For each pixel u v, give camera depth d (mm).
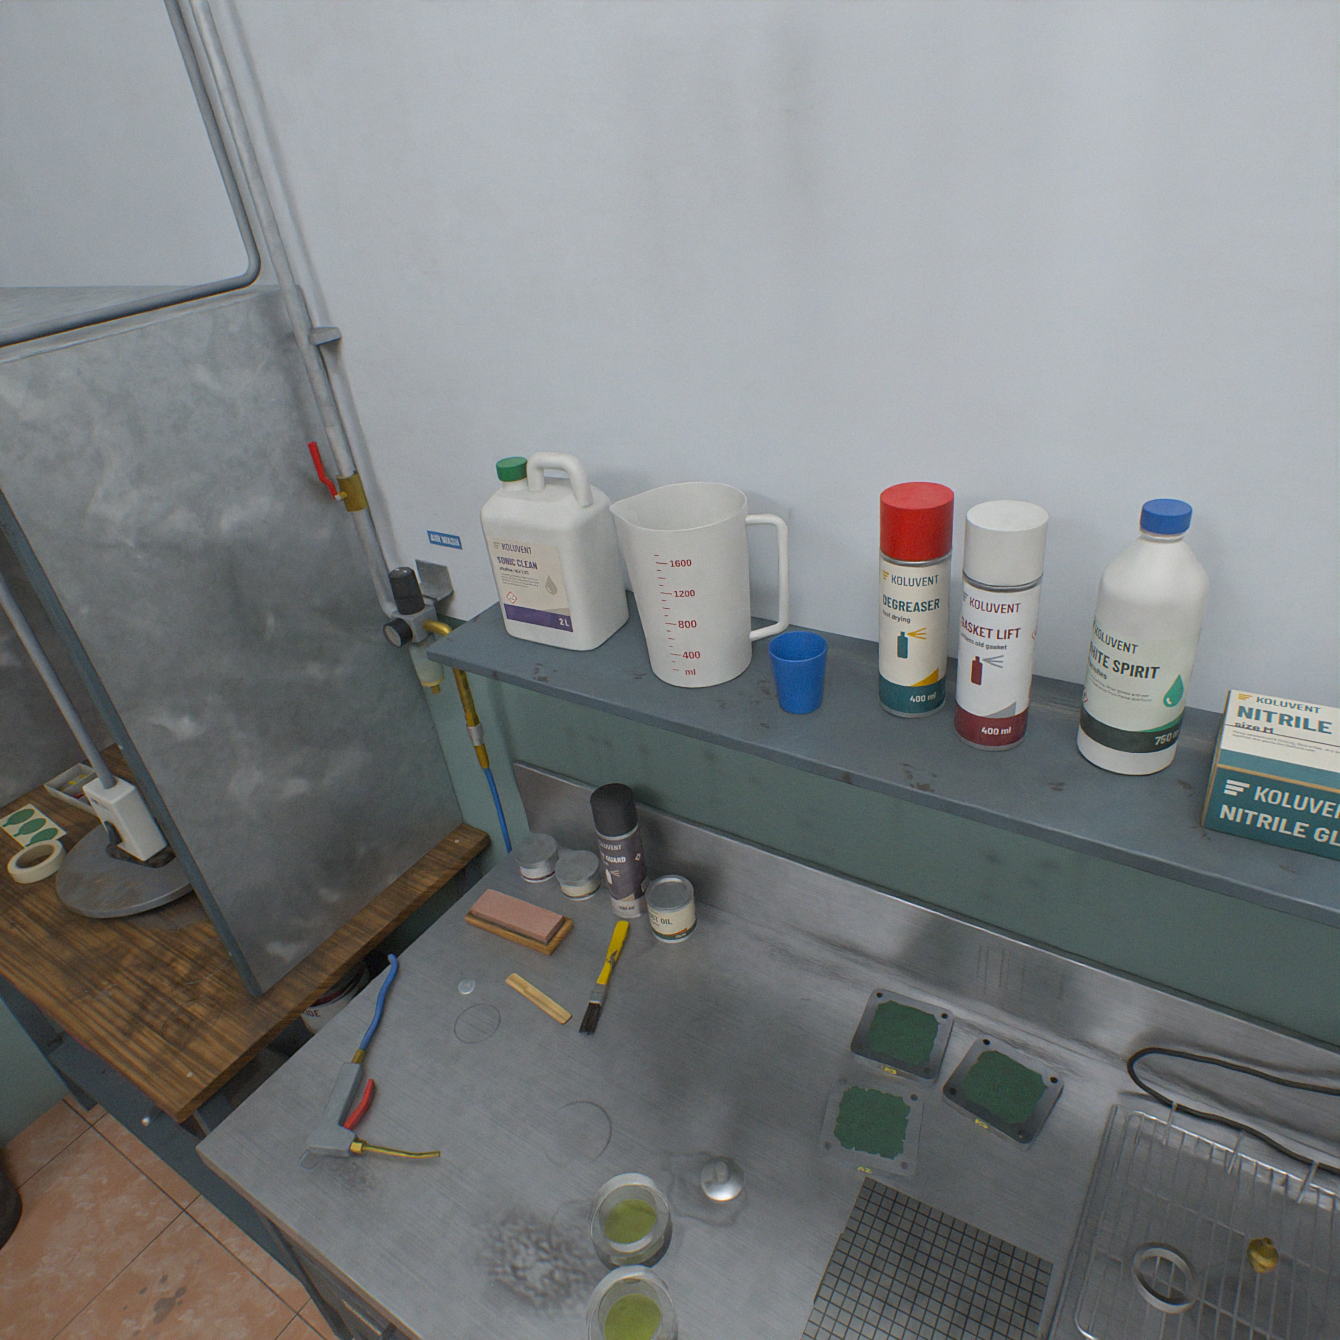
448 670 1568
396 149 1077
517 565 1072
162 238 1407
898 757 865
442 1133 1182
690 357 999
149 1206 2051
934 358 855
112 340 1102
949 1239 975
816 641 939
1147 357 759
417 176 1080
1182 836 740
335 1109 1208
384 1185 1133
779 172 848
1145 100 676
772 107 823
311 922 1539
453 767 1722
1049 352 798
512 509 1041
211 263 1372
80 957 1605
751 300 927
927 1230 985
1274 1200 1002
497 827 1743
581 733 1449
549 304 1067
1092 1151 1071
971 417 863
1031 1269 943
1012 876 1112
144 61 1235
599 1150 1140
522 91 951
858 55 765
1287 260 677
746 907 1411
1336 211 649
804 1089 1177
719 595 945
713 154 874
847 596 1042
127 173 1375
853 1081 1163
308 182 1181
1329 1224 977
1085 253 746
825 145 814
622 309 1016
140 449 1154
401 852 1677
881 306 858
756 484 1034
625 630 1133
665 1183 1096
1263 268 687
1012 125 730
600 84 901
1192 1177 1032
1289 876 694
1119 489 823
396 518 1435
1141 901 1028
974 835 1113
